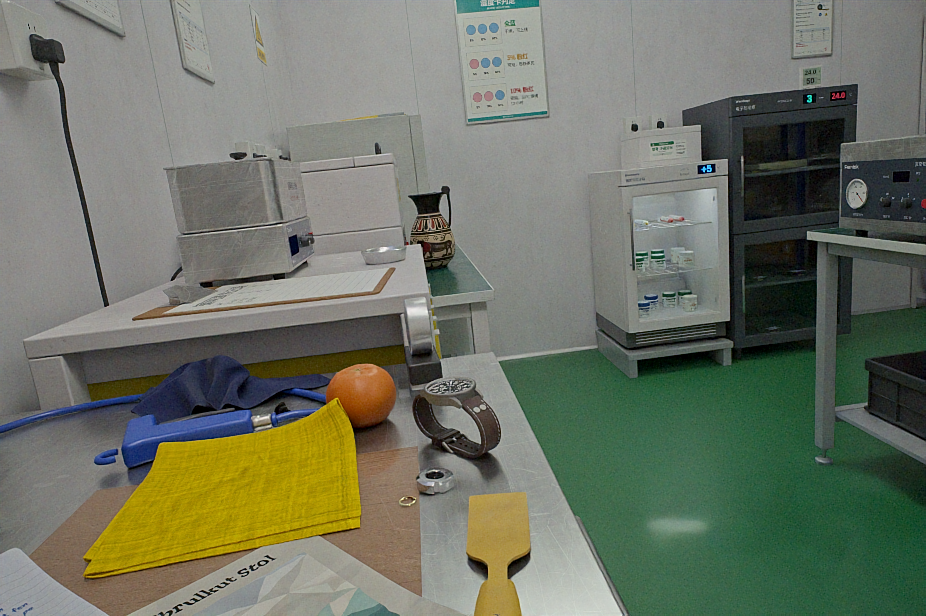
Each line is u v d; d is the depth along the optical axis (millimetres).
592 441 2264
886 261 1559
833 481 1826
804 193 3146
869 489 1764
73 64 1003
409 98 3076
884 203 1496
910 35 3250
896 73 3284
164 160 1330
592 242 3242
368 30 2995
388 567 339
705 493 1836
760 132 3167
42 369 725
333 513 395
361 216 1404
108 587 349
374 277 888
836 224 2842
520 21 3045
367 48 3011
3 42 792
